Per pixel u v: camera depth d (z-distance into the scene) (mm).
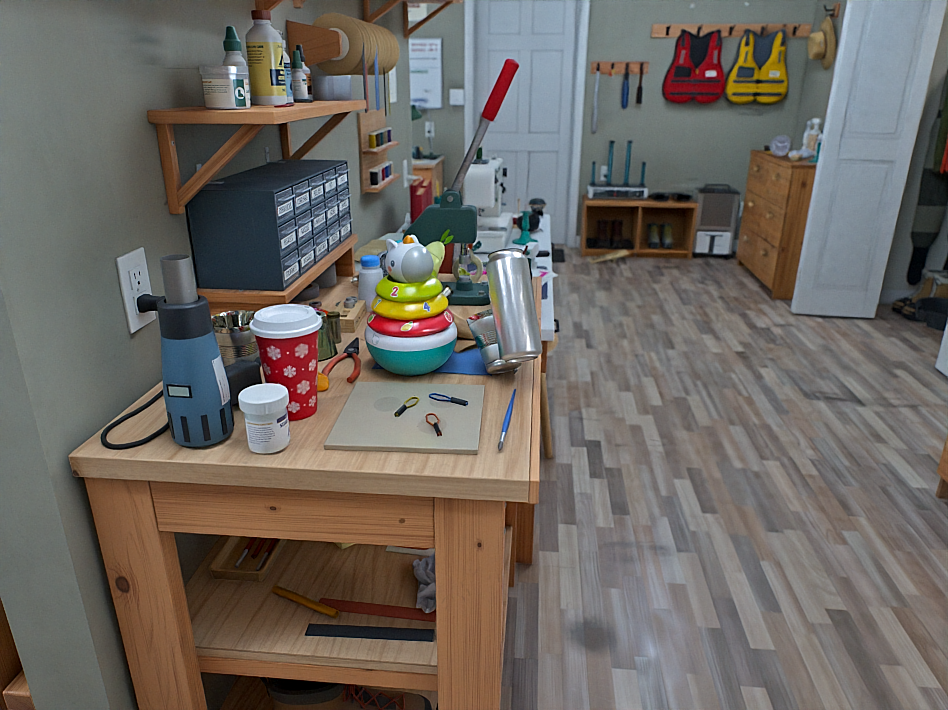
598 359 3560
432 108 5603
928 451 2693
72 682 1002
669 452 2678
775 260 4460
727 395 3162
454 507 870
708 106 5417
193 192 1107
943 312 3952
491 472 844
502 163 2695
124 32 987
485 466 857
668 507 2336
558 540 2167
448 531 884
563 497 2389
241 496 897
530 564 2059
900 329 4004
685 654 1740
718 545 2147
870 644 1773
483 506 865
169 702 1049
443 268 1805
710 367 3467
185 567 1224
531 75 5541
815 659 1727
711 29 5201
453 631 944
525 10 5361
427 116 5645
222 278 1208
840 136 3828
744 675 1680
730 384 3275
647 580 1996
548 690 1636
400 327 1055
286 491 888
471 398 1020
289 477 859
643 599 1923
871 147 3819
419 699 1282
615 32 5287
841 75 3721
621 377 3347
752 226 4967
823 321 4130
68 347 894
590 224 5821
